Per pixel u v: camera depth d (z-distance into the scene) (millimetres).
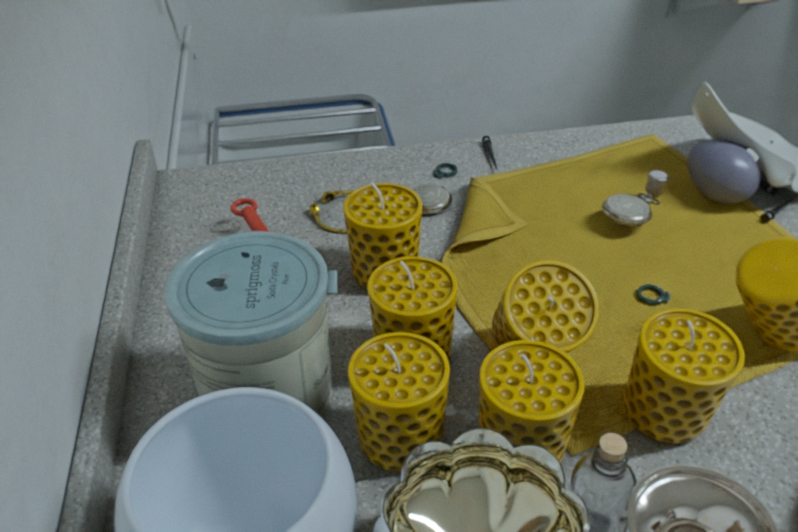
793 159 862
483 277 724
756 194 821
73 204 605
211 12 1514
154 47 1070
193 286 533
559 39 1668
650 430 567
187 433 500
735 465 558
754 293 594
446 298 588
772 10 1708
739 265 612
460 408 604
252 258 556
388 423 516
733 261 735
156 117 1019
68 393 541
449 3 1579
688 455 566
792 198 808
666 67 1754
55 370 520
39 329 500
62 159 591
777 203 808
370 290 593
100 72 744
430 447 472
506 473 505
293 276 539
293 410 492
